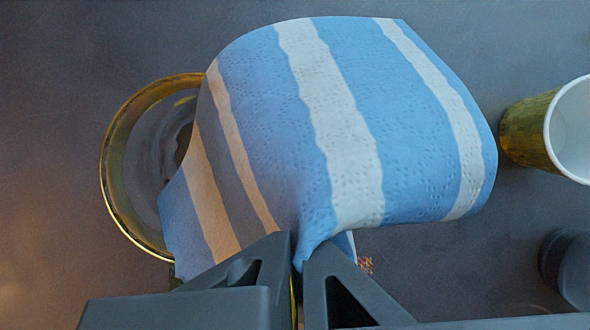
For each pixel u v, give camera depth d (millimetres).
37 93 425
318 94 149
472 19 426
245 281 109
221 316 77
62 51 424
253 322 75
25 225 429
